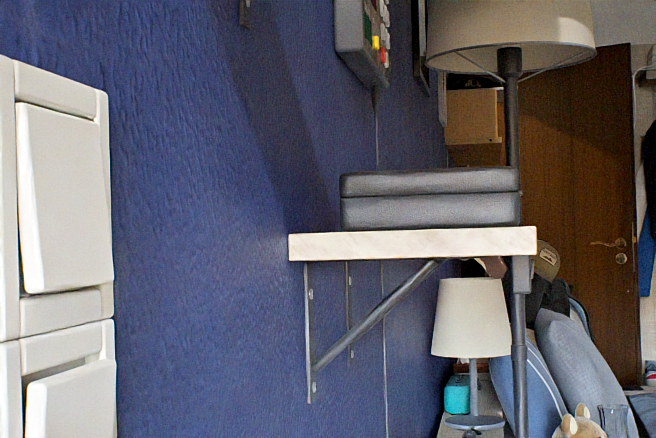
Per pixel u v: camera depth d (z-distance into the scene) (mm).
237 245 546
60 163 298
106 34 368
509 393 2088
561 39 1381
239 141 558
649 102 5084
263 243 608
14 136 275
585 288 4717
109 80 369
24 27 303
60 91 306
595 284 4689
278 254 650
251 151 585
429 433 1994
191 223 464
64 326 305
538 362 2195
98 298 330
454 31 1415
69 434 295
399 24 1612
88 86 330
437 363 2337
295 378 691
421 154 2027
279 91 669
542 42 1369
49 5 321
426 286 2047
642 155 5087
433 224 672
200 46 488
